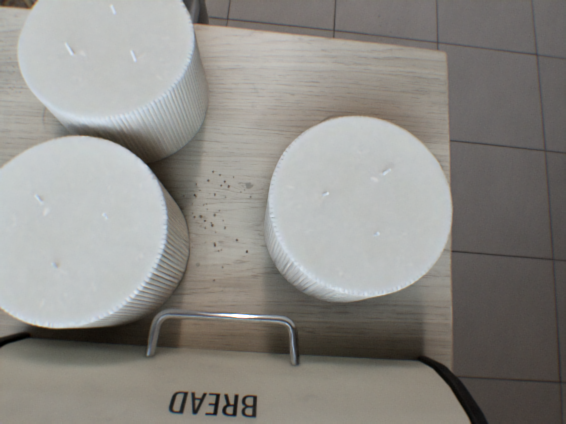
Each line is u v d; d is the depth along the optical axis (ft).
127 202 1.074
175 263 1.211
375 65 1.579
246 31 1.577
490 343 3.778
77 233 1.051
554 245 4.028
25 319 0.991
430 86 1.574
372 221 1.107
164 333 1.316
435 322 1.377
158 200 1.076
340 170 1.132
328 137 1.147
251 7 4.410
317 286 1.115
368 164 1.141
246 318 1.160
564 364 3.775
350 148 1.146
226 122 1.489
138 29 1.191
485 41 4.502
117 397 0.956
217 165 1.451
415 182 1.135
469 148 4.200
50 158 1.085
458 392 1.057
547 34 4.581
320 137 1.145
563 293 3.925
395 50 1.599
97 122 1.130
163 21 1.198
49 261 1.030
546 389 3.714
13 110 1.450
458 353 3.740
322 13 4.449
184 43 1.183
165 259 1.091
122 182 1.084
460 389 1.063
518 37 4.543
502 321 3.829
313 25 4.408
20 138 1.428
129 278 1.029
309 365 1.168
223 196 1.427
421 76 1.581
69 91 1.131
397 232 1.102
